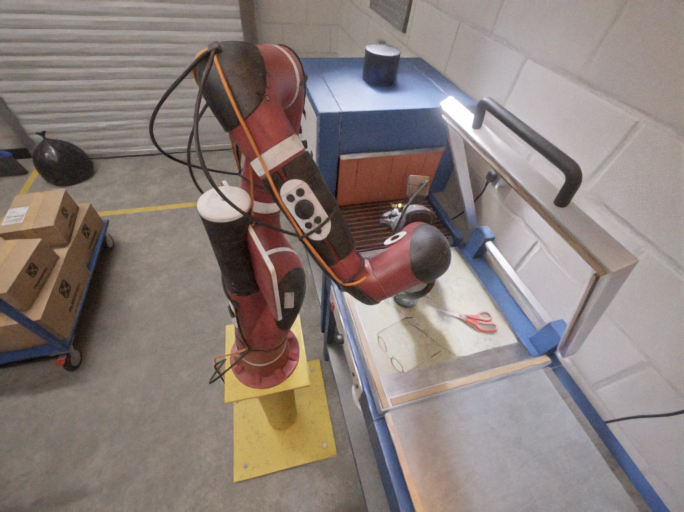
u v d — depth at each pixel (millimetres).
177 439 1401
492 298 1045
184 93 2544
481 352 911
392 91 1096
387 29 1745
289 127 462
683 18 592
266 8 2320
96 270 1965
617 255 430
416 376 849
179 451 1372
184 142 2839
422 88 1137
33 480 1269
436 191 1352
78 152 2432
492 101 586
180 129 2743
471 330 956
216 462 1357
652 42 641
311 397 1552
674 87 619
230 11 2241
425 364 873
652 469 762
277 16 2374
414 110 1024
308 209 473
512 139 1022
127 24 2148
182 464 1342
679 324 668
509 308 1041
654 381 729
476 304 1022
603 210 782
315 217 485
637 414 776
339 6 2430
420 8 1410
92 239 1833
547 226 944
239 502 1274
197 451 1378
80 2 2011
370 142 1073
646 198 691
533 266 1017
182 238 2199
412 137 1103
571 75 808
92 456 1336
